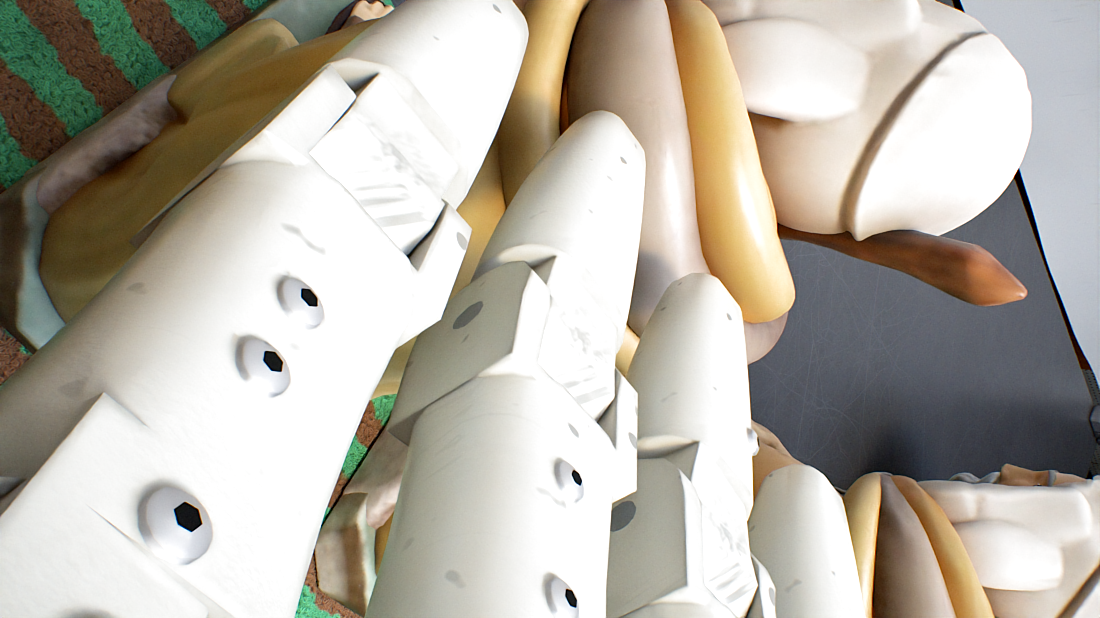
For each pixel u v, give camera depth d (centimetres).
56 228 20.8
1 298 21.1
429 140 6.4
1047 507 18.3
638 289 11.3
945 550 17.8
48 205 21.2
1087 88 59.7
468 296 7.1
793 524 8.9
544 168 8.7
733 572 7.1
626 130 9.8
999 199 64.9
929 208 12.0
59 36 22.6
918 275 12.0
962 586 17.4
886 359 54.4
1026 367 70.3
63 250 20.4
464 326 6.6
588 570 5.0
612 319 7.6
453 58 6.9
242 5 25.8
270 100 14.2
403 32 6.7
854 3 12.1
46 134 22.5
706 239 11.1
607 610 6.5
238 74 15.8
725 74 10.8
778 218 13.4
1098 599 17.9
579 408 6.0
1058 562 18.2
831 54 11.8
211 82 21.7
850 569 8.9
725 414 8.3
